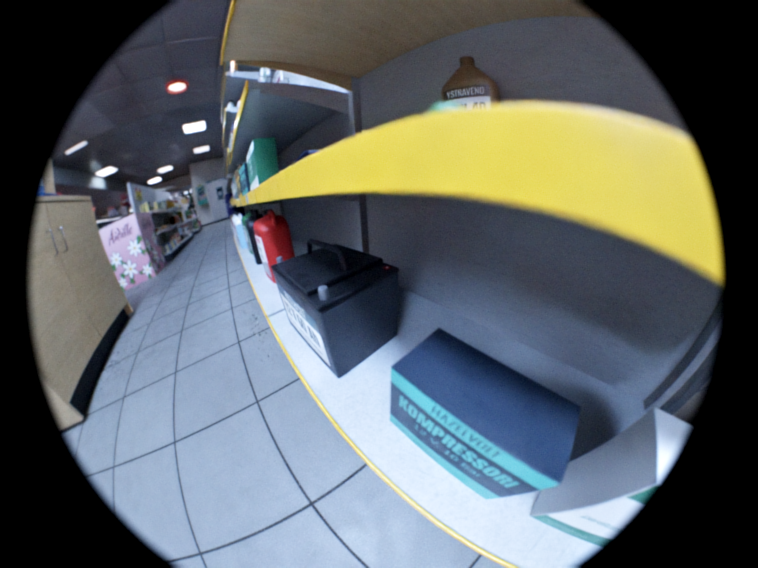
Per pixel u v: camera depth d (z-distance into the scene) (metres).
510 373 0.159
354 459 0.296
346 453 0.307
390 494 0.228
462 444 0.133
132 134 1.295
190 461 0.207
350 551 0.125
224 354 0.540
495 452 0.102
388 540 0.145
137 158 2.200
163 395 0.336
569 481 0.078
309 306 0.282
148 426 0.227
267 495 0.202
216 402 0.375
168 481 0.135
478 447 0.117
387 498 0.221
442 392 0.155
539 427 0.101
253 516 0.153
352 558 0.112
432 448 0.184
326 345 0.297
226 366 0.495
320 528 0.161
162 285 1.107
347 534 0.155
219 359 0.517
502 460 0.097
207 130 3.067
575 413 0.097
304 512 0.186
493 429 0.114
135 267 1.141
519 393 0.136
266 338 0.627
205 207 6.149
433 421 0.159
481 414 0.128
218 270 1.281
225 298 0.886
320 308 0.257
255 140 0.395
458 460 0.147
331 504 0.207
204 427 0.299
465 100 0.204
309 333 0.353
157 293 0.975
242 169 0.683
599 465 0.057
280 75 0.530
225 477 0.208
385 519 0.183
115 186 2.276
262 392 0.431
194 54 0.584
